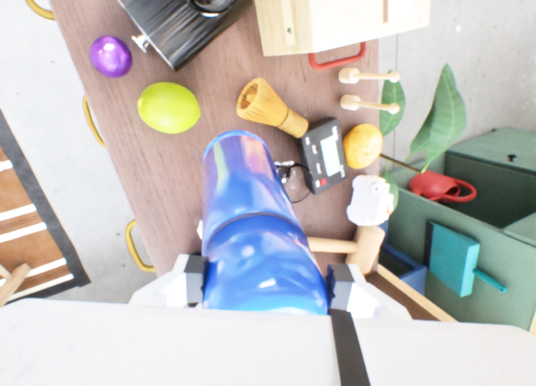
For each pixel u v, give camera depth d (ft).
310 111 1.601
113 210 3.983
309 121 1.619
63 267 3.976
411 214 4.679
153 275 4.531
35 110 3.304
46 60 3.193
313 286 0.470
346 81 1.569
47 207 3.673
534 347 0.348
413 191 5.318
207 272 0.522
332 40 1.061
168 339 0.330
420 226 4.589
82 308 0.363
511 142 5.448
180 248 1.590
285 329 0.351
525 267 3.370
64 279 4.038
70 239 3.904
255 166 0.750
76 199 3.768
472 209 5.515
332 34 1.054
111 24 1.153
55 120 3.404
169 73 1.285
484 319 4.071
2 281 3.754
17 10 2.977
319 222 1.893
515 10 5.440
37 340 0.320
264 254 0.476
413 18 1.154
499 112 6.241
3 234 3.581
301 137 1.534
